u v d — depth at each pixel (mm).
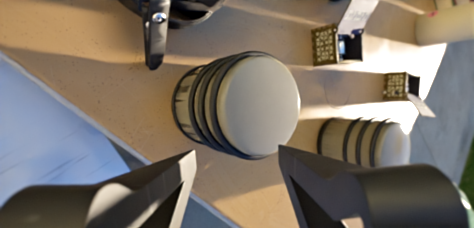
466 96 3074
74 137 299
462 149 3056
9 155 267
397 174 57
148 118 244
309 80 372
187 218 1072
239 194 308
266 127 200
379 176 56
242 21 301
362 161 329
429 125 2475
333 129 370
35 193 56
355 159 332
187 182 114
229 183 299
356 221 455
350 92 431
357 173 57
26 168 276
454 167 2921
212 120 186
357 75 441
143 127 242
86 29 213
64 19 204
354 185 57
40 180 283
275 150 210
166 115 254
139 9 184
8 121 266
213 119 186
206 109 199
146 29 198
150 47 197
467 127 3137
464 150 3102
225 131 186
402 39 529
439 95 2592
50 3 199
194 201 1088
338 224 92
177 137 261
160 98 250
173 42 255
